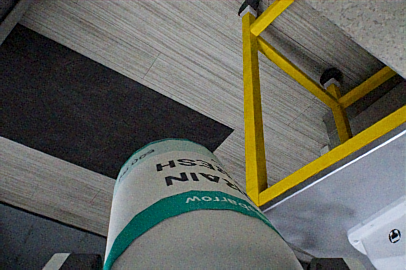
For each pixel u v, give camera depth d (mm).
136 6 1256
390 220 638
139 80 1470
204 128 1635
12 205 2128
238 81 1454
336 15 281
